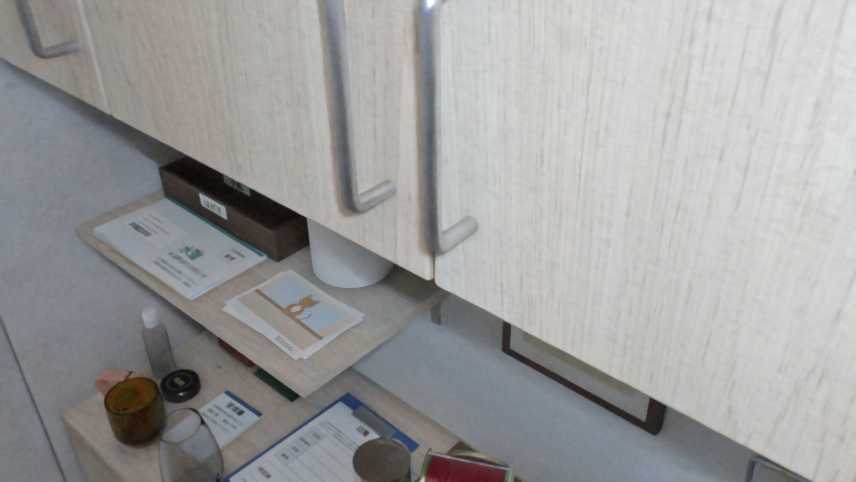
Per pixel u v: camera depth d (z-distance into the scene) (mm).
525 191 399
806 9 274
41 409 1286
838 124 283
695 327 363
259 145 552
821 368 329
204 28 535
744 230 325
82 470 1320
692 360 373
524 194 400
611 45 331
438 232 407
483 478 1029
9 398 1236
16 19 746
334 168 503
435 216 401
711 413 379
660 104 327
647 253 364
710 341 361
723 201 326
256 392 1286
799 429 349
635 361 398
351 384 1298
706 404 378
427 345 1155
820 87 281
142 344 1392
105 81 675
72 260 1230
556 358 950
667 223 349
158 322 1271
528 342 972
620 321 393
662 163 338
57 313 1244
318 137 500
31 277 1189
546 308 425
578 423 1001
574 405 992
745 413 365
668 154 334
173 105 611
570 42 343
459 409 1170
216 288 1009
